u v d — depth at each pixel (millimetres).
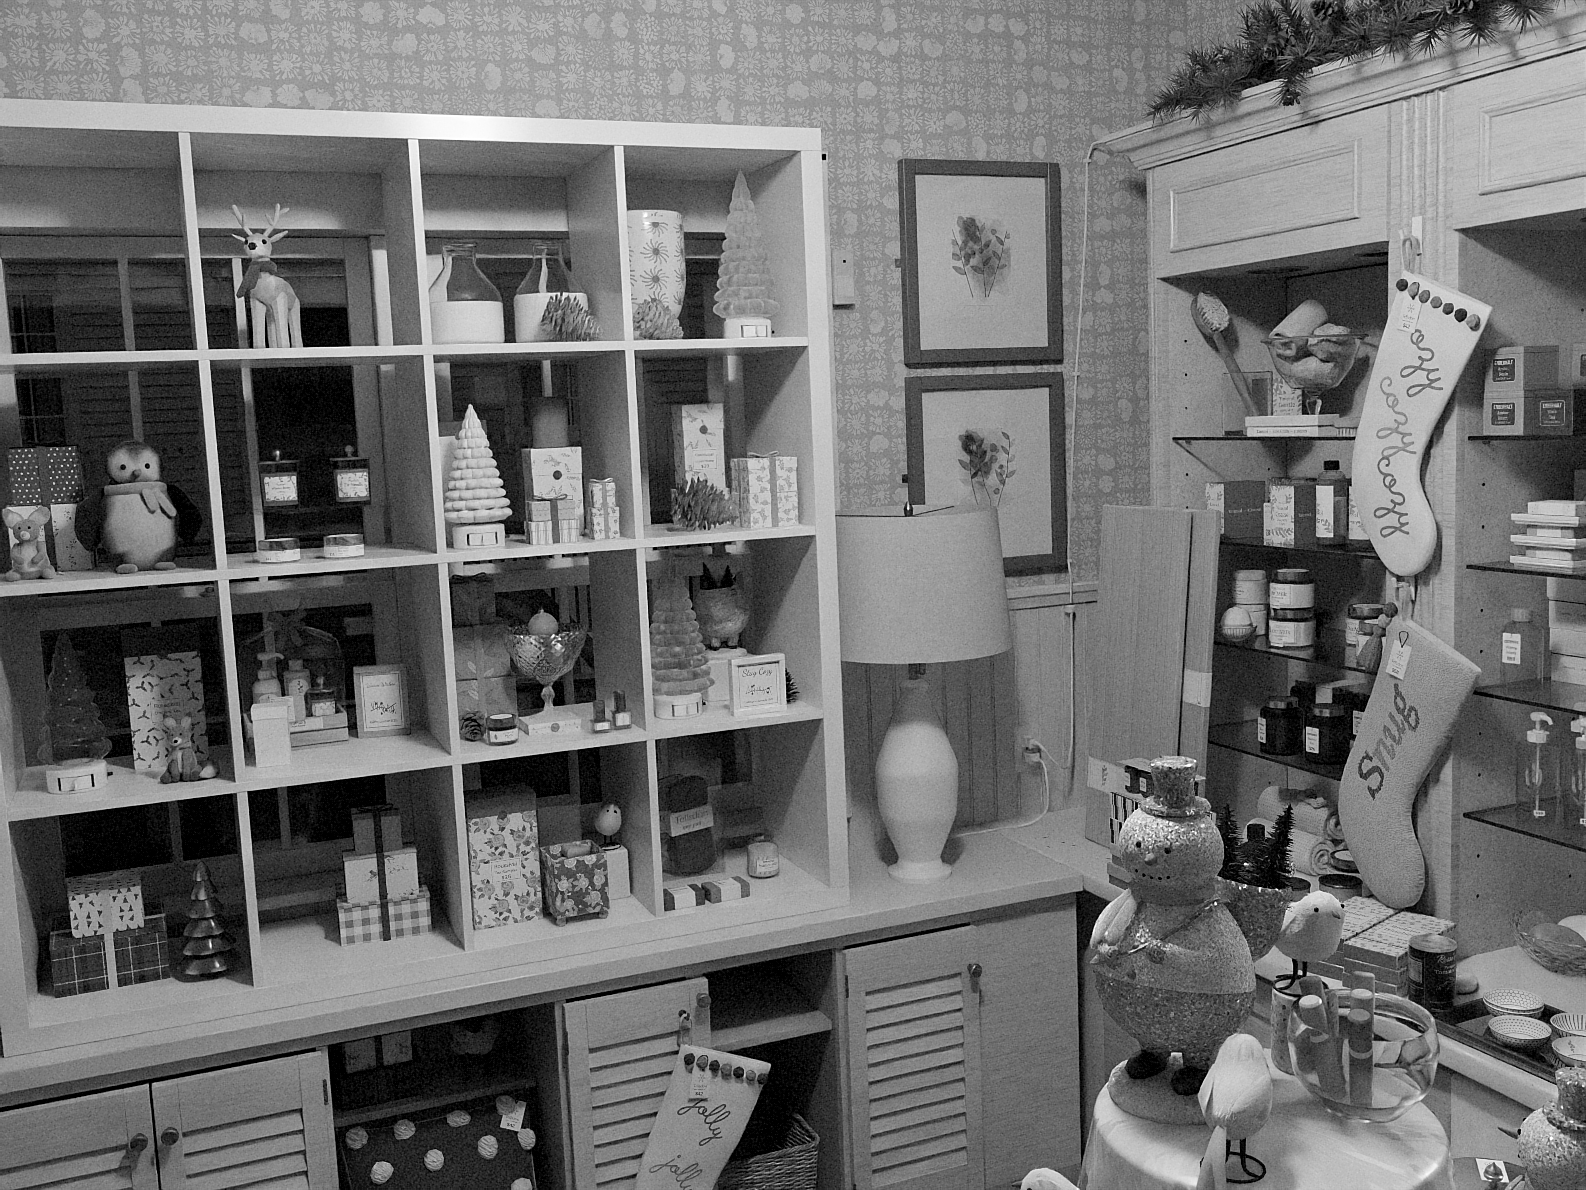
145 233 2857
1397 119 2554
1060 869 3211
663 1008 2844
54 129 2364
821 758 2997
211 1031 2528
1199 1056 1268
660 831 3113
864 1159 3047
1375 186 2599
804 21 3228
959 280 3418
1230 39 3464
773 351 3050
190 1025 2558
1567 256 2554
